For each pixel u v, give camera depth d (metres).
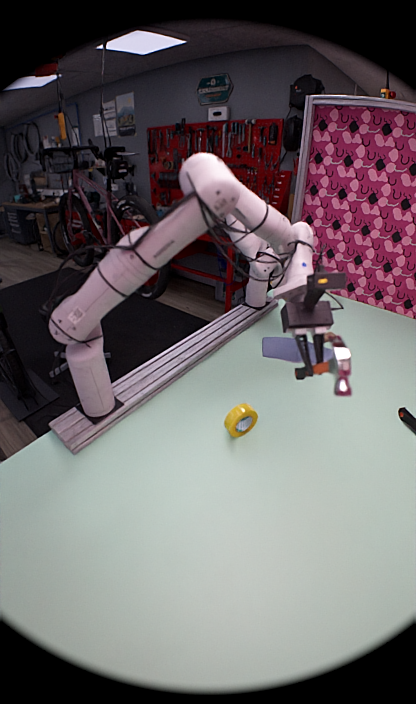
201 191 0.470
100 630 0.444
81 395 0.767
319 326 0.670
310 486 0.690
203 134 3.086
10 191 6.534
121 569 0.535
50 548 0.557
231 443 0.795
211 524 0.616
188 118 3.114
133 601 0.489
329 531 0.599
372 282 1.477
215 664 0.408
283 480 0.704
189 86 2.911
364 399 0.939
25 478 0.688
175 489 0.683
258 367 1.076
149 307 3.470
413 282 1.348
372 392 0.967
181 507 0.647
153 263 0.556
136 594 0.499
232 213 0.612
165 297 3.727
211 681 0.382
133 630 0.449
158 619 0.466
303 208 1.529
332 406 0.914
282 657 0.413
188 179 0.490
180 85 2.964
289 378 1.026
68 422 0.794
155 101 3.252
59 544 0.566
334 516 0.626
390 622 0.438
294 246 0.716
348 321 1.379
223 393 0.958
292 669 0.394
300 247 0.688
